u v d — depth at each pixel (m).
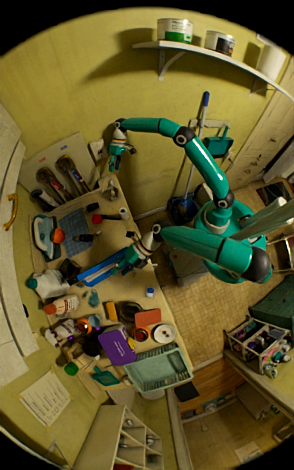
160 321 0.649
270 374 0.550
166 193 1.392
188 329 1.467
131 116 0.480
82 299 0.688
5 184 0.228
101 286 0.703
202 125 0.577
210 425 0.678
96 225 0.774
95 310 0.676
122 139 0.511
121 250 0.672
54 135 0.407
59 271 0.691
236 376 1.235
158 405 0.796
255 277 0.262
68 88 0.225
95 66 0.172
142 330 0.583
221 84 0.306
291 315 0.748
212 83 0.310
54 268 0.723
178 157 0.899
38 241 0.617
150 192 1.267
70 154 0.547
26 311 0.347
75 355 0.504
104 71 0.208
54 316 0.616
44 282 0.505
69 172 0.657
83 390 0.444
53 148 0.459
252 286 1.553
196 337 1.440
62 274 0.693
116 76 0.247
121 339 0.531
